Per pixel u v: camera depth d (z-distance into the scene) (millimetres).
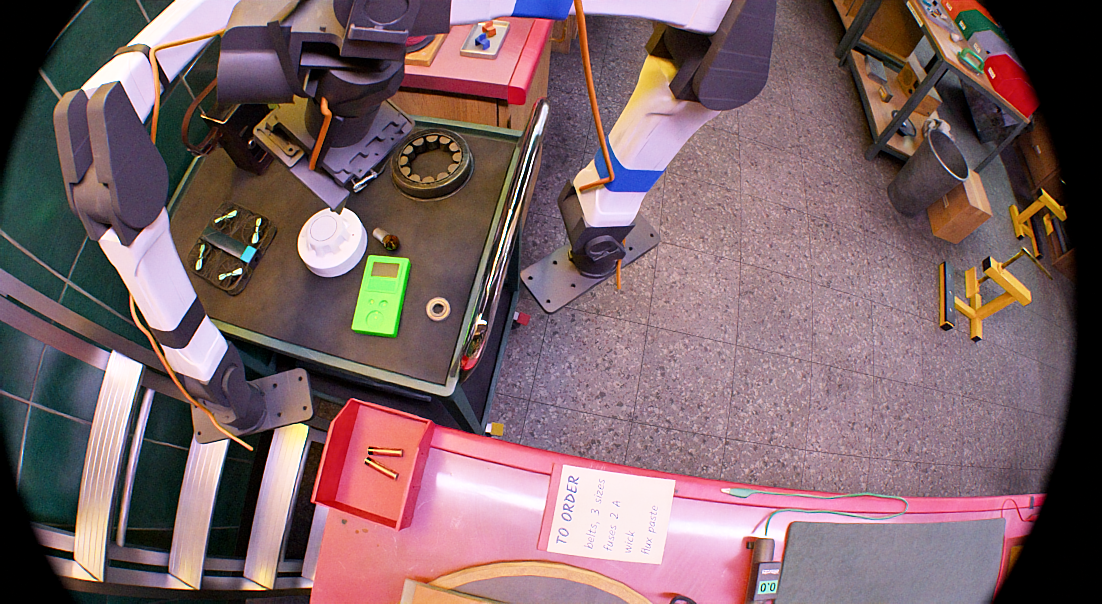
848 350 1472
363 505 526
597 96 1817
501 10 245
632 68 1895
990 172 1938
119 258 308
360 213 689
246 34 211
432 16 232
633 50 1944
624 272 1540
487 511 535
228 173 715
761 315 1506
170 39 275
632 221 536
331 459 501
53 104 357
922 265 1626
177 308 379
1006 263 1191
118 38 432
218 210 687
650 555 512
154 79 264
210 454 678
